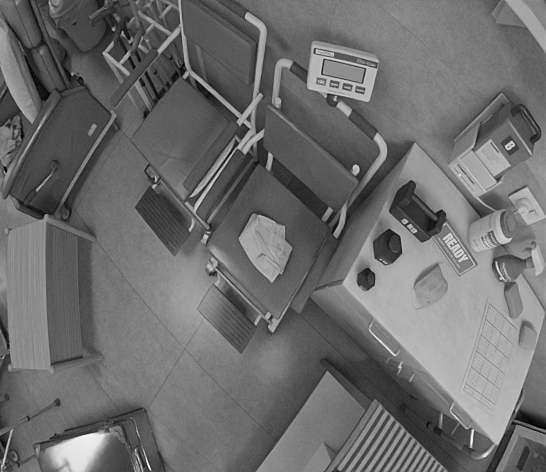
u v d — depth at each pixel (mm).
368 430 760
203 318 1680
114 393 1598
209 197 1041
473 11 440
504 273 766
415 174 872
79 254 1732
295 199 1274
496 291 812
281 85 1261
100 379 1609
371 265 827
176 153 1245
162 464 1523
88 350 1636
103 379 1610
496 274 808
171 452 1549
